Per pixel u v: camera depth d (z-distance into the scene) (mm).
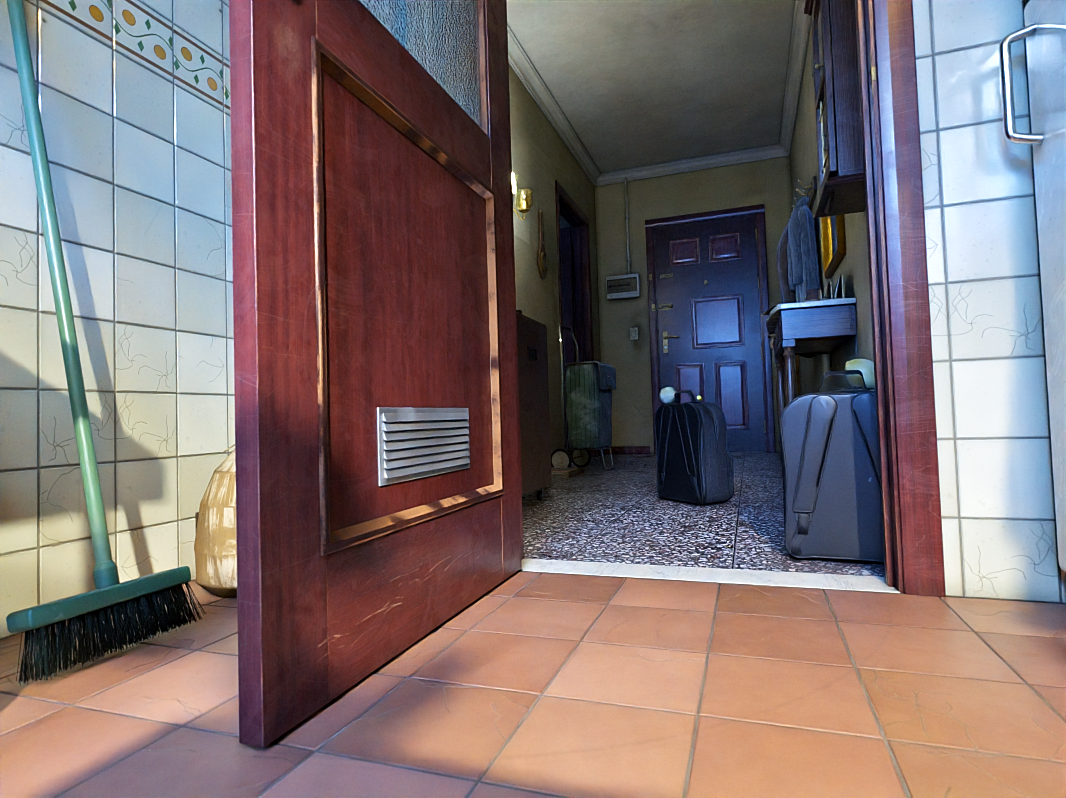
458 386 1204
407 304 1035
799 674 845
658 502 2519
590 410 3935
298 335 764
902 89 1208
